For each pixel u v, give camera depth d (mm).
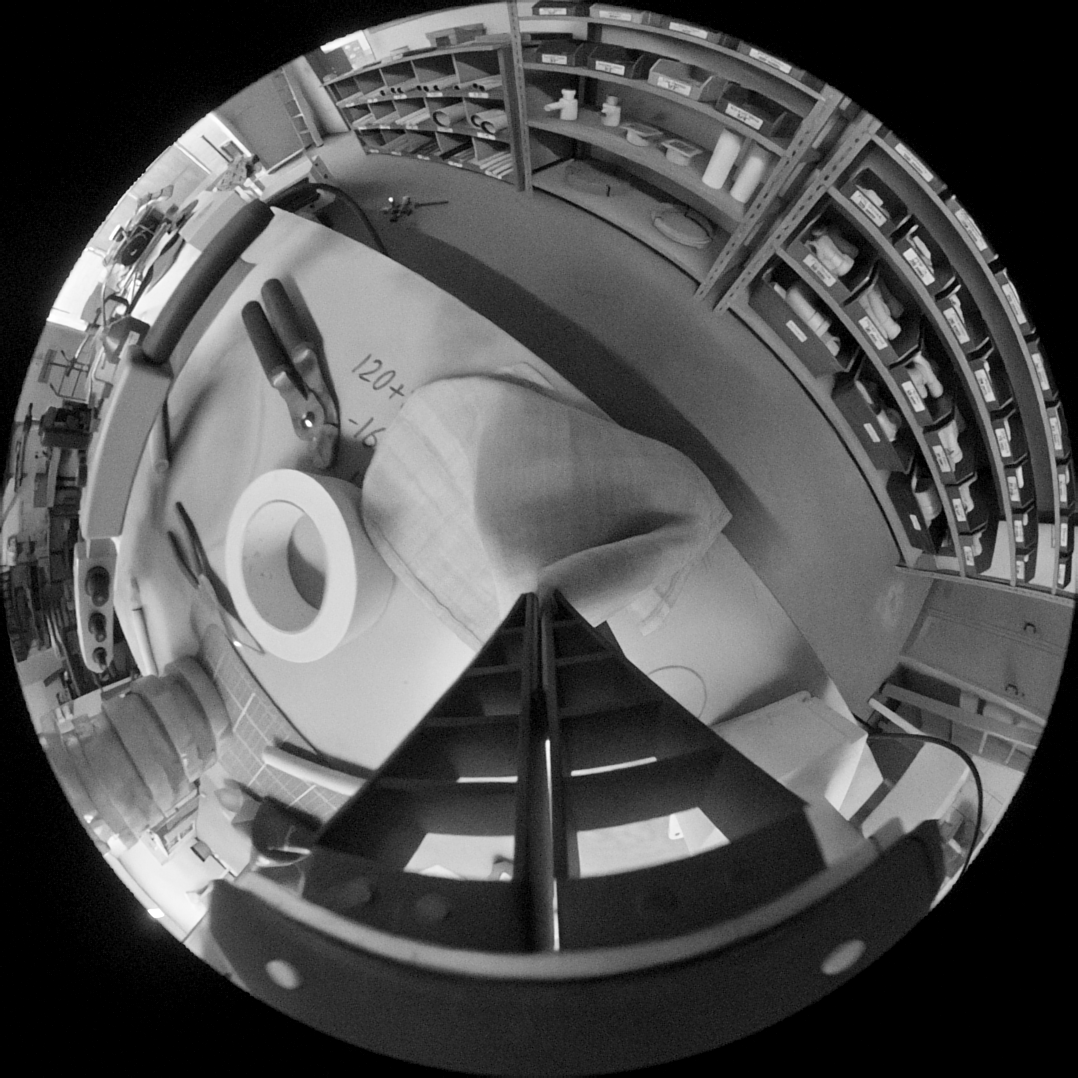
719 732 209
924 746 535
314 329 208
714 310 985
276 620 174
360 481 213
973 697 415
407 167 986
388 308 206
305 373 196
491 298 1027
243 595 167
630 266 1004
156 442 197
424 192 999
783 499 1031
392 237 1019
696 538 141
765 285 730
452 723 59
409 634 217
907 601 1024
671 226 872
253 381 212
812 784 135
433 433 198
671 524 155
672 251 880
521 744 52
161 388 123
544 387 204
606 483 142
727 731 207
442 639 216
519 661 91
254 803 218
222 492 217
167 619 228
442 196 1000
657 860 223
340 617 164
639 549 128
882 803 547
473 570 211
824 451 1015
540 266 1015
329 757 226
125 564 231
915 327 398
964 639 607
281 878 163
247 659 224
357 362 209
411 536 207
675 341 1017
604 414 207
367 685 220
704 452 1034
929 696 821
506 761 64
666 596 200
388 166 985
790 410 1013
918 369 462
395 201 1005
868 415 752
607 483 142
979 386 216
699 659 212
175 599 226
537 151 792
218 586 222
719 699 213
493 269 1020
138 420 115
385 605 212
